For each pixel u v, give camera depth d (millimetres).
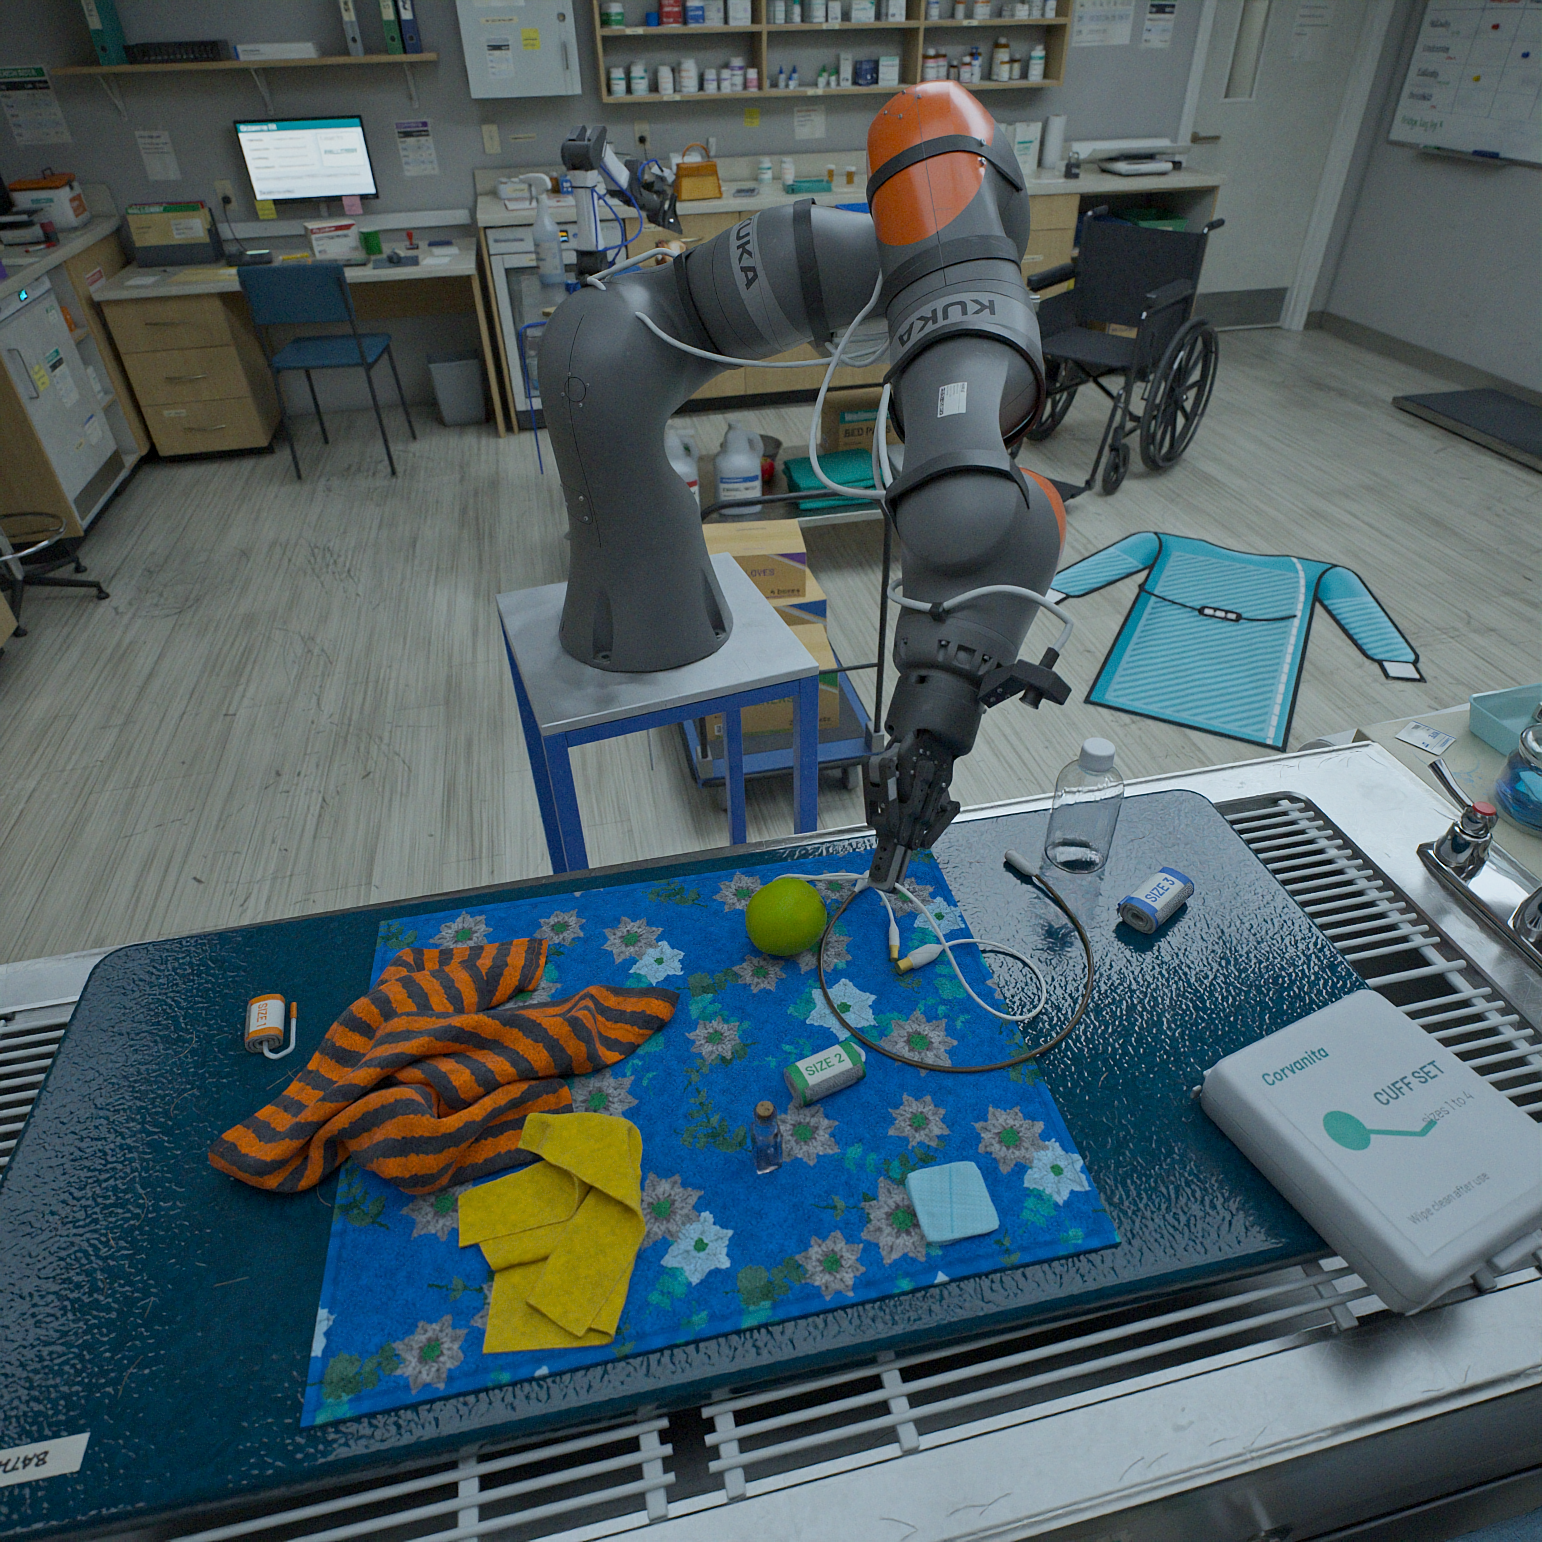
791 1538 580
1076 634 3180
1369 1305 821
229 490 4243
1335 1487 686
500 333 4452
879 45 4621
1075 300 4164
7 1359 636
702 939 907
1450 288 5070
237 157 4347
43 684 3049
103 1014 855
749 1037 821
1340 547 3640
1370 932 1019
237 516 4025
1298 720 2791
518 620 1432
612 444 1140
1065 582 3442
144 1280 675
